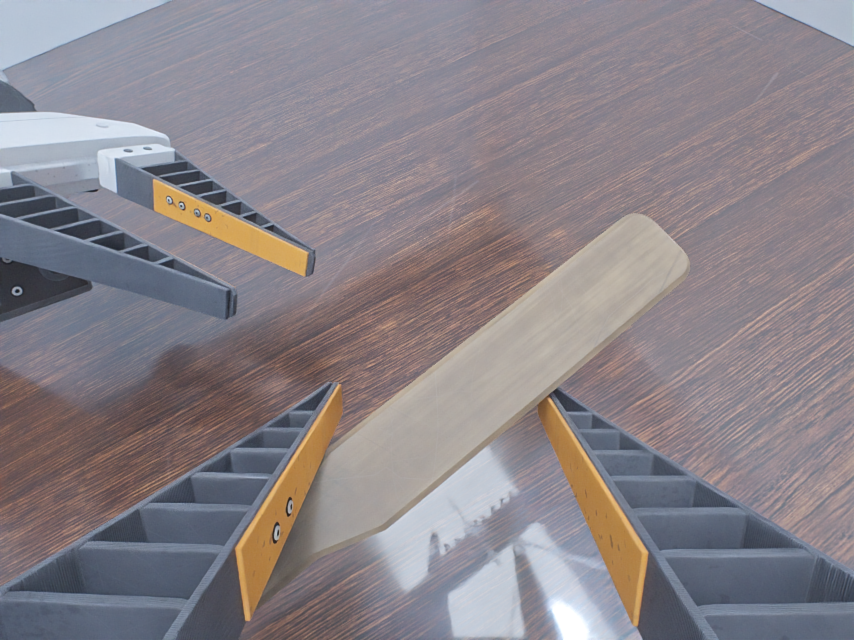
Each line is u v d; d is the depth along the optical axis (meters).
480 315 0.378
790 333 0.339
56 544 0.325
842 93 0.460
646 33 0.548
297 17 0.669
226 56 0.637
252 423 0.354
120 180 0.236
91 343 0.412
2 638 0.072
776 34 0.520
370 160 0.490
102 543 0.084
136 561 0.083
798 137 0.436
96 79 0.652
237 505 0.096
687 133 0.456
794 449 0.299
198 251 0.453
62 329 0.424
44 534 0.329
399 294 0.398
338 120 0.532
